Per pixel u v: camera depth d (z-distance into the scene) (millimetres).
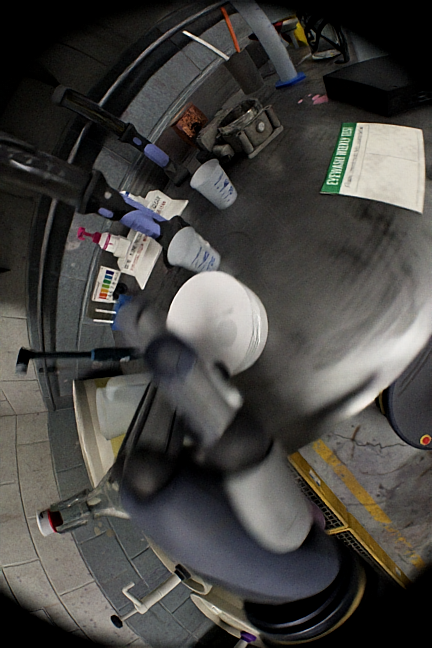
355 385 90
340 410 95
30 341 415
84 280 436
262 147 150
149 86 137
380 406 404
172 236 226
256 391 151
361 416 542
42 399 597
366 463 450
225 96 201
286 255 138
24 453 414
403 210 57
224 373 82
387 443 405
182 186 294
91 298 470
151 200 291
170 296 272
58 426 654
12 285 281
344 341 100
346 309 100
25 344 402
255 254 163
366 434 499
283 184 136
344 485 487
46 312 404
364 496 381
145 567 267
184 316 169
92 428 394
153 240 341
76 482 484
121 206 156
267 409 140
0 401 411
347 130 67
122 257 354
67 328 495
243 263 174
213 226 213
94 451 353
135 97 150
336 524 357
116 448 406
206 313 147
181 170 266
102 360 198
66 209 272
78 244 353
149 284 337
